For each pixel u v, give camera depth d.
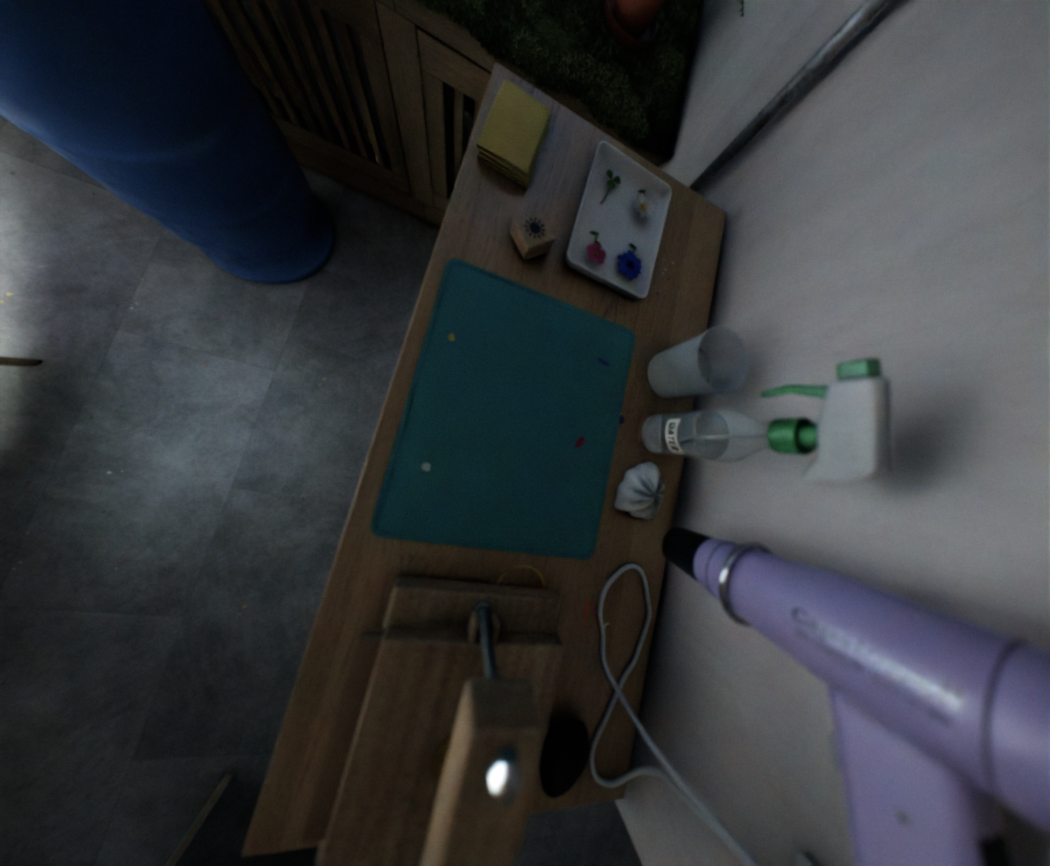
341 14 0.578
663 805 0.296
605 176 0.360
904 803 0.124
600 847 1.215
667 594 0.363
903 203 0.244
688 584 0.339
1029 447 0.160
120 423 0.816
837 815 0.188
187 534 0.850
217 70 0.515
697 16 0.723
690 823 0.268
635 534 0.351
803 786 0.206
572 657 0.317
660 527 0.364
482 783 0.138
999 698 0.104
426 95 0.686
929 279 0.217
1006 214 0.190
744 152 0.448
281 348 0.950
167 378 0.854
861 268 0.260
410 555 0.270
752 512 0.293
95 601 0.781
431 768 0.214
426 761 0.213
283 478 0.933
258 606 0.895
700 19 0.738
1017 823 0.136
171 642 0.826
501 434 0.303
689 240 0.405
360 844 0.197
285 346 0.954
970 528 0.171
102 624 0.783
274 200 0.720
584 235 0.345
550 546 0.313
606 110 0.620
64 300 0.793
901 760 0.128
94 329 0.809
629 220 0.368
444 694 0.220
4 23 0.347
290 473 0.940
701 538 0.257
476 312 0.301
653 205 0.382
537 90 0.340
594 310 0.349
